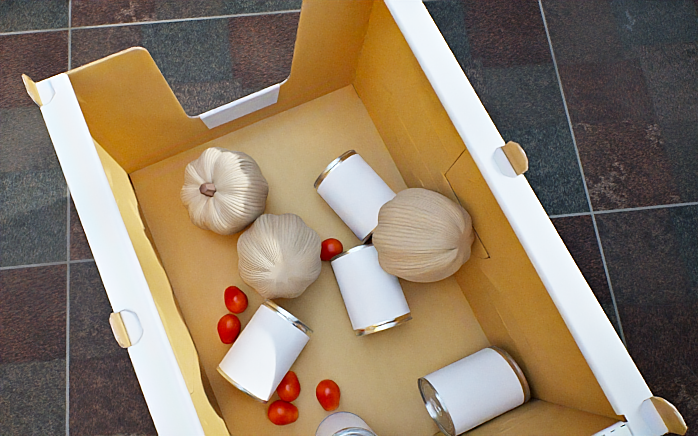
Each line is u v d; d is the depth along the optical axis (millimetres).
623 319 632
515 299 505
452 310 629
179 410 363
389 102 604
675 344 626
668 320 633
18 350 613
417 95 524
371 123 688
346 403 601
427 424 597
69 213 655
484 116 422
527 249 396
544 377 517
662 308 636
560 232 658
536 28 730
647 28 733
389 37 530
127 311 383
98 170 406
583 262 649
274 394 602
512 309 521
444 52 436
